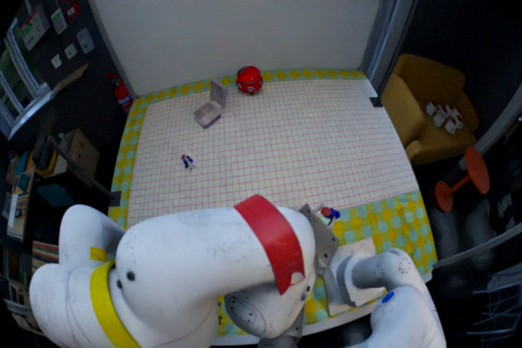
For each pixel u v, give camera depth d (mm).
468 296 985
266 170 736
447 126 1294
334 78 971
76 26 640
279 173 731
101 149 1683
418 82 1303
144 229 115
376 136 809
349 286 482
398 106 1328
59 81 868
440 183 1531
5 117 670
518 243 998
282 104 877
